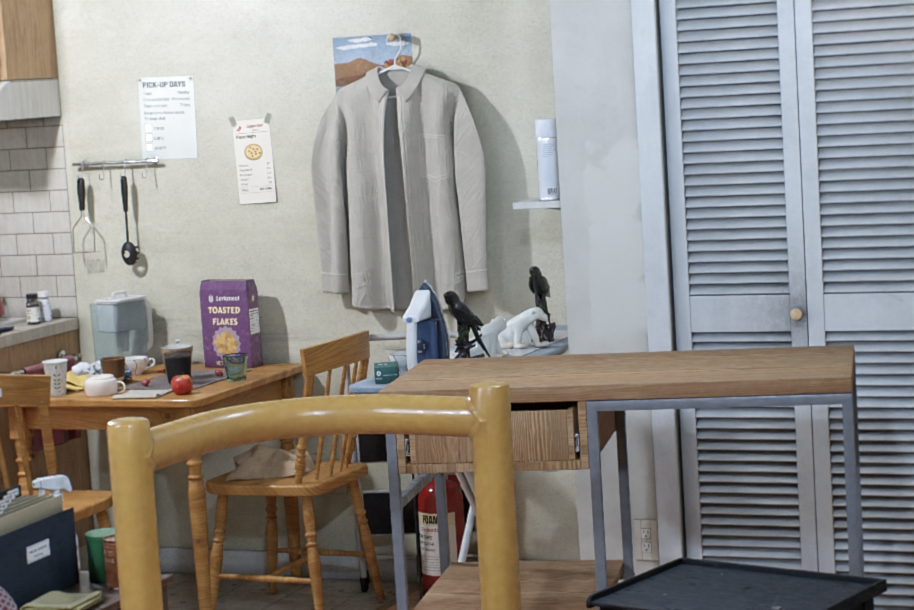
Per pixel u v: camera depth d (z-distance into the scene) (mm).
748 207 5794
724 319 5838
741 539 5912
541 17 6729
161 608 4026
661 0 5794
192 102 7239
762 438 5840
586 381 4733
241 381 6821
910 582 5735
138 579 3989
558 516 6917
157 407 6540
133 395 6587
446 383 4834
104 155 7397
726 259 5818
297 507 7175
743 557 5923
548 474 6913
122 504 3976
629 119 5846
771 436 5834
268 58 7110
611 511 6009
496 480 4175
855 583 3733
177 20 7223
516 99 6795
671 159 5838
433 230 6903
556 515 6920
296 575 7193
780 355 4948
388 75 6913
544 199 6085
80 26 7370
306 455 6804
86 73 7384
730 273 5837
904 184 5615
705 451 5924
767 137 5731
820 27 5650
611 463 5991
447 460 4758
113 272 7442
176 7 7218
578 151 5914
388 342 7072
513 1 6758
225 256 7265
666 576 3865
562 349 6191
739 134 5767
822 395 4583
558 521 6920
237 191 7217
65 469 7432
